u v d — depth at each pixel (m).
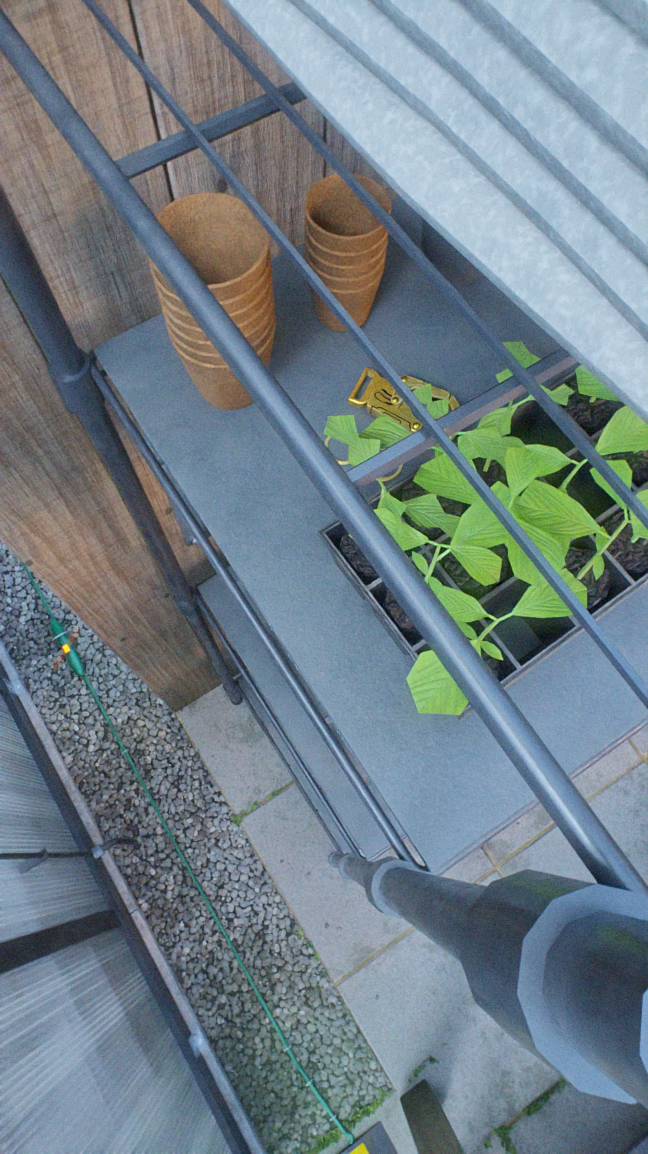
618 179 0.136
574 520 0.402
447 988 1.636
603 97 0.125
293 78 0.201
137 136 0.498
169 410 0.561
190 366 0.505
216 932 1.676
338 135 0.596
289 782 1.791
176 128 0.510
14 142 0.456
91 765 1.801
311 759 1.022
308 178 0.617
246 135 0.547
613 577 0.475
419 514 0.410
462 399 0.564
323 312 0.565
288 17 0.194
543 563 0.158
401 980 1.642
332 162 0.198
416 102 0.174
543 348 0.581
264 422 0.557
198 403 0.563
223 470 0.543
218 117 0.207
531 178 0.158
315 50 0.190
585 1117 1.556
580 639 0.500
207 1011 1.622
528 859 1.728
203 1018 1.617
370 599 0.462
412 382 0.555
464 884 0.240
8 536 0.801
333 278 0.519
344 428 0.399
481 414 0.176
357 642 0.499
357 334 0.178
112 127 0.483
